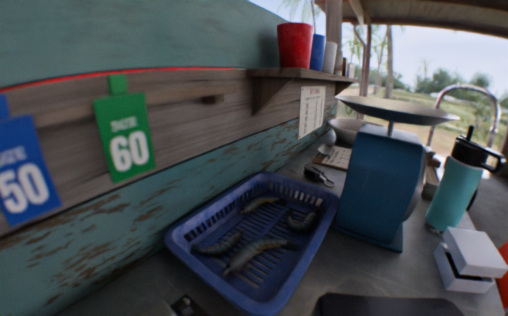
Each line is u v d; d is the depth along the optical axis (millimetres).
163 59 245
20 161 98
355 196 311
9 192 92
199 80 304
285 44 377
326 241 330
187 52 272
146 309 206
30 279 139
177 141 298
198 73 299
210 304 225
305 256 248
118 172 172
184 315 178
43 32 122
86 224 202
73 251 188
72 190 183
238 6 325
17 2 91
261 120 476
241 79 384
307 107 702
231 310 217
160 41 233
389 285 225
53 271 165
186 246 310
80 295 195
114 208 232
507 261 344
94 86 183
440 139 3697
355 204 315
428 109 306
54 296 163
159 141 273
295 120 641
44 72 136
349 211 326
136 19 197
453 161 266
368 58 2871
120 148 169
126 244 254
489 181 1755
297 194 482
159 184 287
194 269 230
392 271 247
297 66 388
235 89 289
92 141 195
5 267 115
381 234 294
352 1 1553
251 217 401
